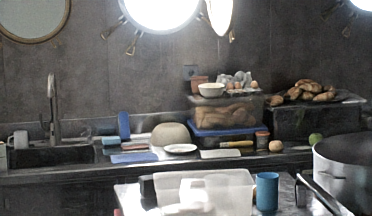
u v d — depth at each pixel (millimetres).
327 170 3554
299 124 4872
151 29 4981
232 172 4624
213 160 4573
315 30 5176
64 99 5001
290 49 5173
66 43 4941
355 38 5228
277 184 3433
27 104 4970
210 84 4901
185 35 5049
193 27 5048
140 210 3498
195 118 4889
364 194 3451
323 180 3588
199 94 5131
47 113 5000
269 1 5094
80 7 4915
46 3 4798
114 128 5065
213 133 4785
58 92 4987
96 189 4520
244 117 4836
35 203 4480
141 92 5069
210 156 4623
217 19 4820
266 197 3425
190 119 5132
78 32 4940
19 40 4816
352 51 5241
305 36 5172
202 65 5101
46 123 4991
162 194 3673
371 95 5316
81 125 5028
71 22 4923
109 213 4557
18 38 4813
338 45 5218
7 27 4806
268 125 4958
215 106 5162
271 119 4881
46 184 4471
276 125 4851
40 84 4961
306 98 4903
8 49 4893
